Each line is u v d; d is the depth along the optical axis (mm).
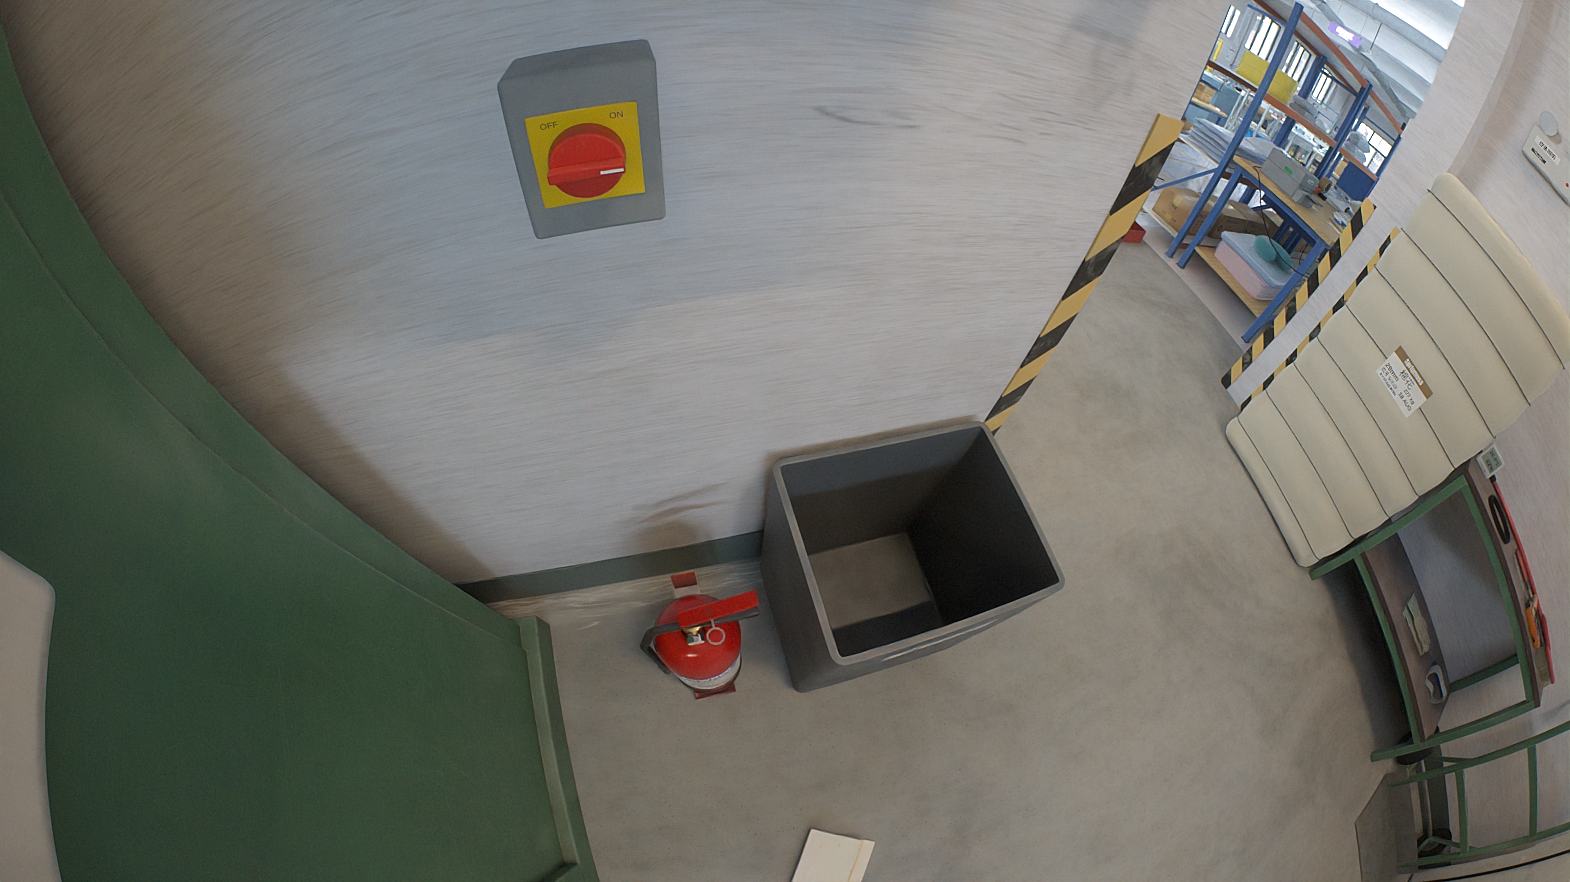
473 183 341
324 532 428
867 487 973
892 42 326
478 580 982
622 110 273
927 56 340
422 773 446
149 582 170
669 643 746
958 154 434
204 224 242
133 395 177
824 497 960
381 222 333
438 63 249
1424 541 880
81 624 97
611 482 783
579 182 291
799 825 877
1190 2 277
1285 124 1919
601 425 657
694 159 386
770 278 523
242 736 211
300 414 464
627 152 300
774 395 701
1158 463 1471
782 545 840
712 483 869
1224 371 1799
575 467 723
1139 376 1706
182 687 171
